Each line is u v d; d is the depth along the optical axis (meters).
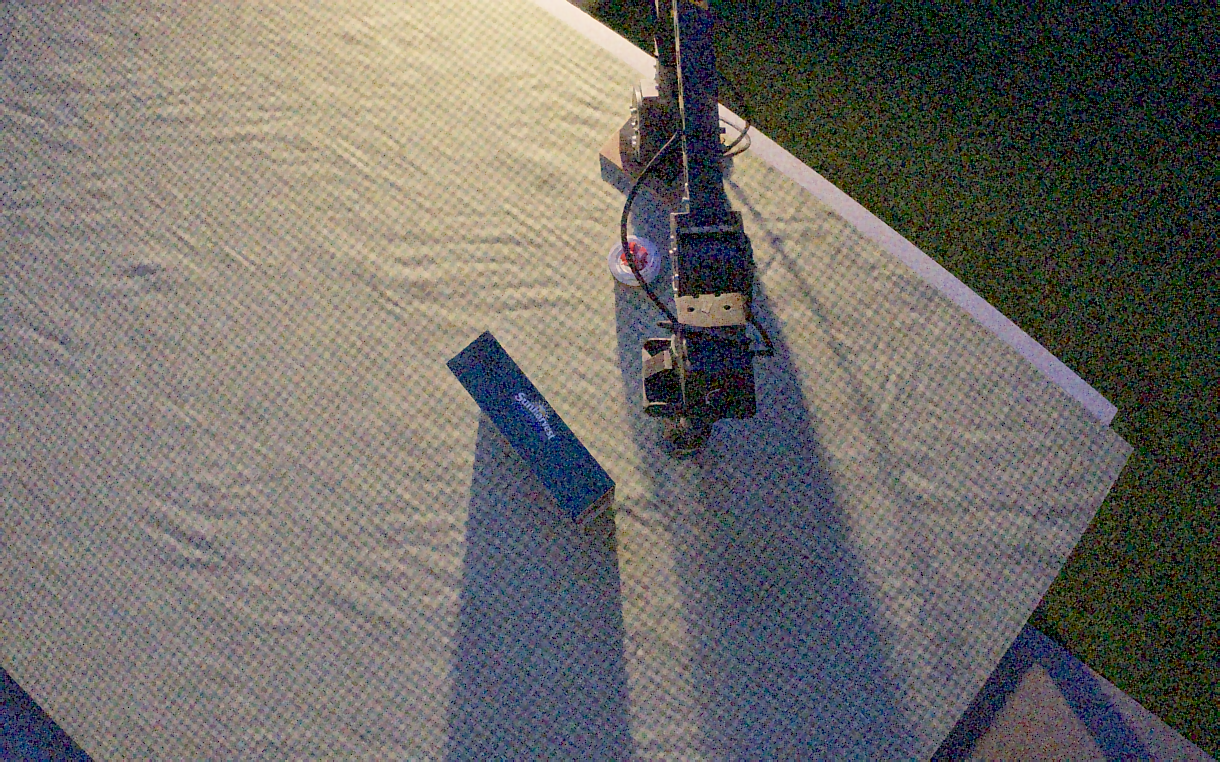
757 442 1.352
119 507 1.332
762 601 1.317
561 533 1.331
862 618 1.313
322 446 1.348
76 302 1.381
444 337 1.373
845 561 1.326
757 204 1.406
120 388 1.360
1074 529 1.332
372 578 1.320
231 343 1.371
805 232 1.400
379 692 1.294
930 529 1.333
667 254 1.394
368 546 1.327
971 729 2.059
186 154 1.418
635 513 1.336
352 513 1.334
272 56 1.444
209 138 1.422
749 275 0.954
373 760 1.279
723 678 1.300
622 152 1.404
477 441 1.350
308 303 1.381
